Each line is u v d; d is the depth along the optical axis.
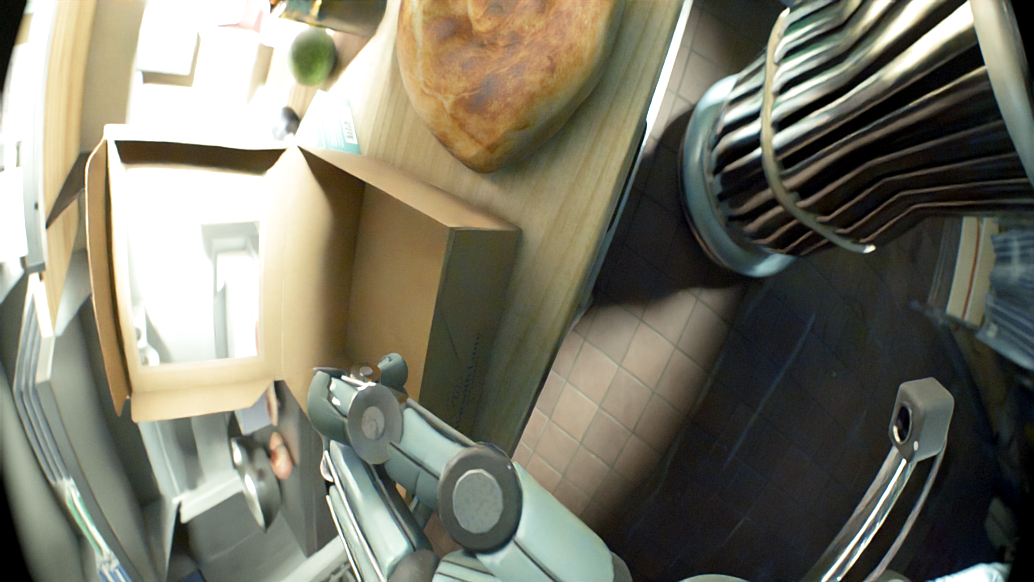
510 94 0.201
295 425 0.485
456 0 0.225
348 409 0.081
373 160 0.293
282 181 0.225
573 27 0.185
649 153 0.991
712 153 0.622
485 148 0.222
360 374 0.129
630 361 1.090
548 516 0.073
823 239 0.370
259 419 0.528
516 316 0.260
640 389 1.083
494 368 0.274
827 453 0.751
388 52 0.295
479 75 0.209
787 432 0.839
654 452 1.077
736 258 0.710
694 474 1.014
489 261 0.214
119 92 0.157
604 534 1.193
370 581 0.076
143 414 0.122
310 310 0.295
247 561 0.829
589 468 1.194
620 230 1.063
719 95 0.676
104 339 0.081
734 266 0.725
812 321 0.779
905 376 0.544
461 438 0.087
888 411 0.594
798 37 0.236
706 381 0.977
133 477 0.286
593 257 0.244
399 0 0.284
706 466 0.991
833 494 0.728
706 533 0.999
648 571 1.117
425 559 0.068
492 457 0.076
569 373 1.195
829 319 0.744
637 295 1.060
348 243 0.323
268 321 0.249
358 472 0.086
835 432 0.735
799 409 0.814
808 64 0.223
